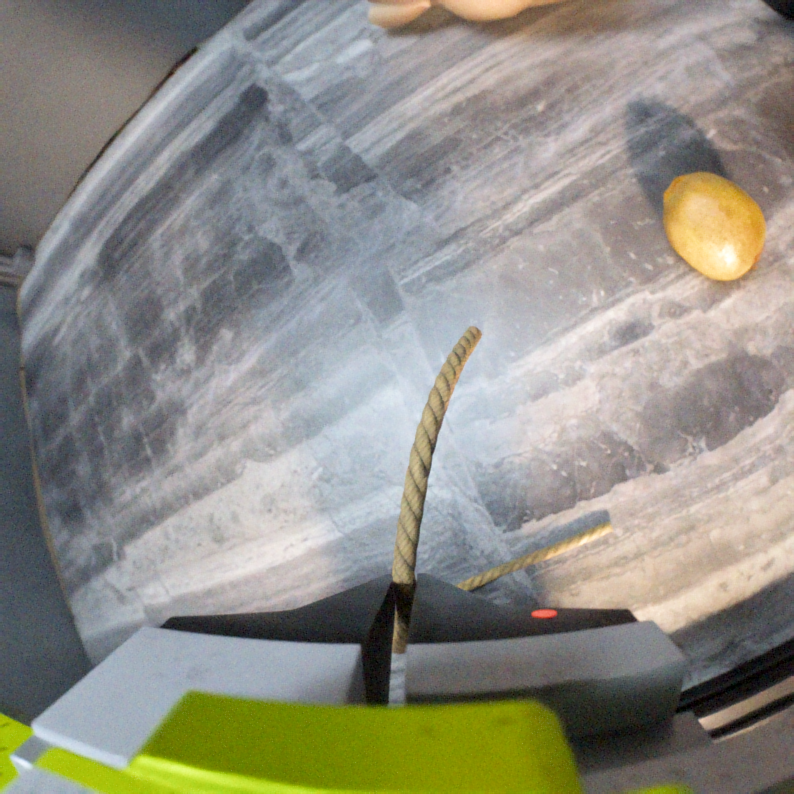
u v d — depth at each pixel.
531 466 0.220
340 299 0.276
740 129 0.171
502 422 0.228
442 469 0.241
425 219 0.254
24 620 0.366
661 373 0.194
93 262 0.427
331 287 0.280
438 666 0.050
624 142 0.203
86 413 0.407
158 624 0.341
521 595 0.216
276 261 0.302
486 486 0.229
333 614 0.075
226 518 0.308
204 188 0.348
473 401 0.236
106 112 0.415
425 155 0.257
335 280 0.279
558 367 0.217
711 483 0.179
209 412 0.321
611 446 0.203
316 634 0.064
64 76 0.340
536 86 0.226
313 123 0.300
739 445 0.173
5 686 0.305
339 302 0.277
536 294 0.224
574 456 0.211
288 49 0.323
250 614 0.074
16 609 0.365
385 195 0.268
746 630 0.161
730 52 0.169
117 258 0.402
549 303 0.221
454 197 0.247
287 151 0.308
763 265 0.169
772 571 0.159
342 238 0.279
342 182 0.283
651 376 0.196
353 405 0.267
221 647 0.056
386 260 0.264
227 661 0.053
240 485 0.303
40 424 0.463
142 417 0.359
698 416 0.184
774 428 0.165
